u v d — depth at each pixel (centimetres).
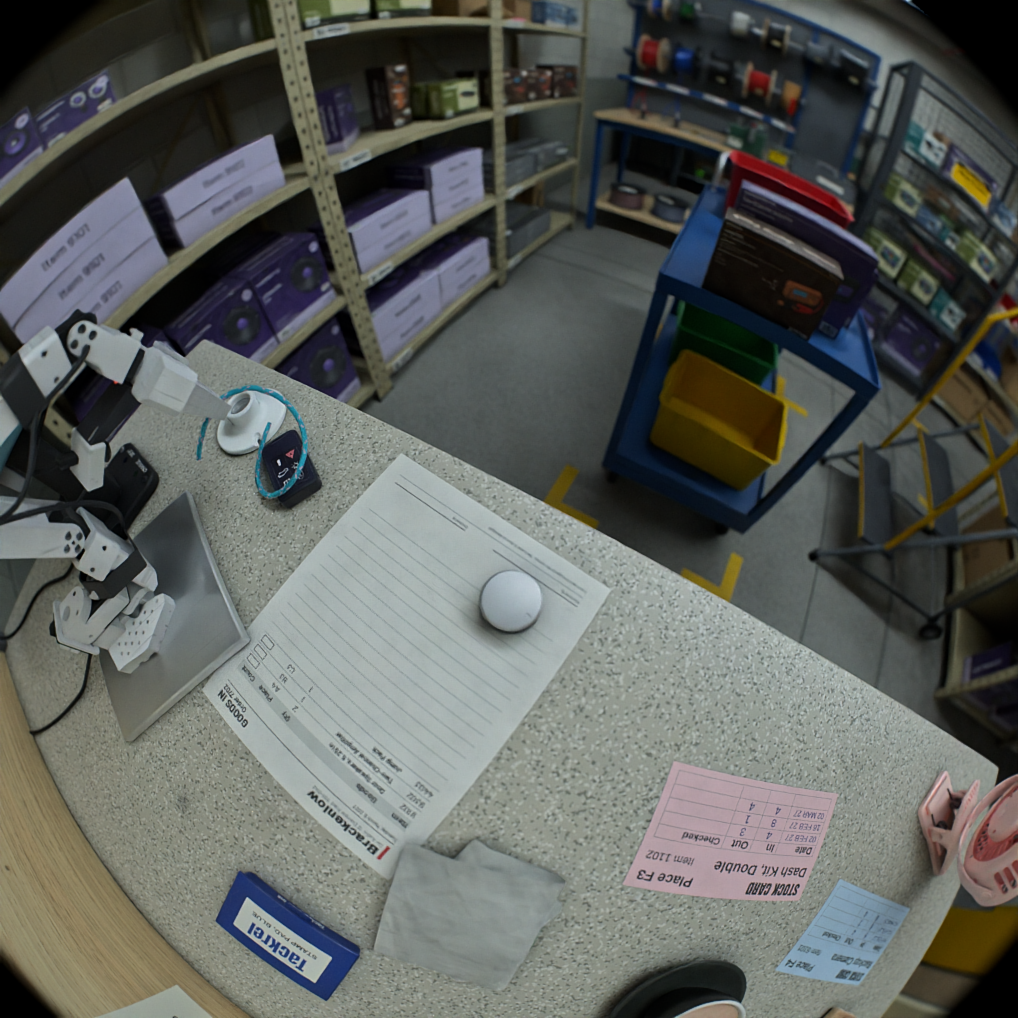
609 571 31.9
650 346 83.5
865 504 110.6
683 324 145.5
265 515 34.6
